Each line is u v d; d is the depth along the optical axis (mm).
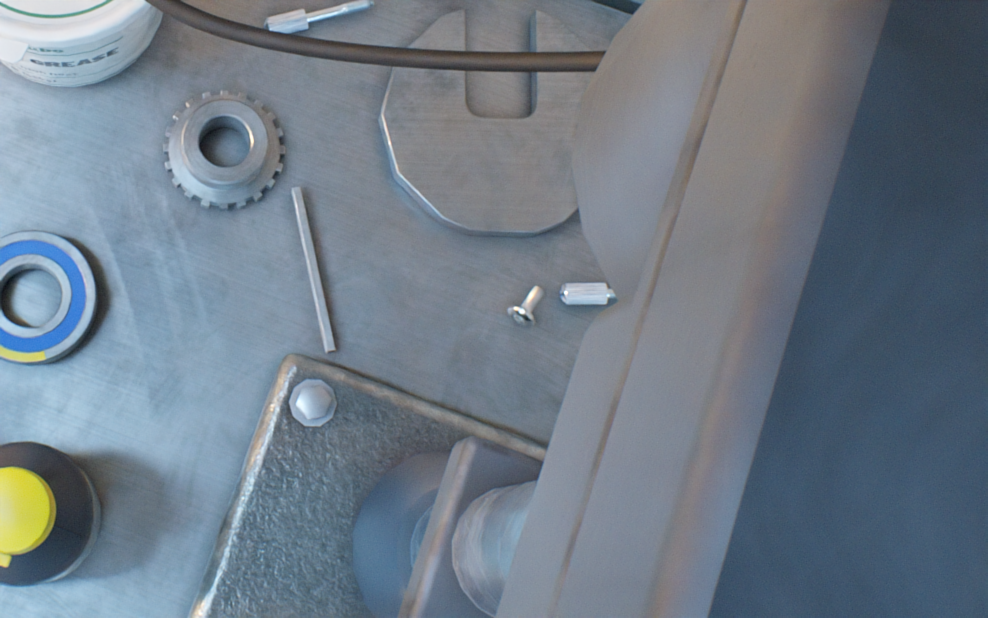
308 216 847
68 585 806
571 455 342
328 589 777
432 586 630
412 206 849
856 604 212
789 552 213
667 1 375
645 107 378
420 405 797
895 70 227
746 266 226
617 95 406
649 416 247
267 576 777
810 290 220
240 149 854
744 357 220
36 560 705
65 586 805
